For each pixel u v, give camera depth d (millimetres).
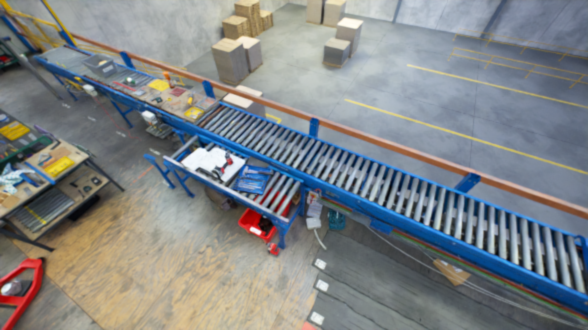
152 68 10744
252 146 2645
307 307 2359
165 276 2552
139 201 3147
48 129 4067
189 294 2440
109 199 3170
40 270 2548
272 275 2551
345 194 2242
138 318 2309
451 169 2296
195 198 3171
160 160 3603
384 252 2699
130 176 3413
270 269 2590
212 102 3083
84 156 2662
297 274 2555
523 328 2234
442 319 2281
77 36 4219
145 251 2724
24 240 2447
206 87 3240
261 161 2555
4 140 2690
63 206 2704
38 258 2625
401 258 2655
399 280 2505
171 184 3197
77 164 2606
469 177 2178
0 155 2529
